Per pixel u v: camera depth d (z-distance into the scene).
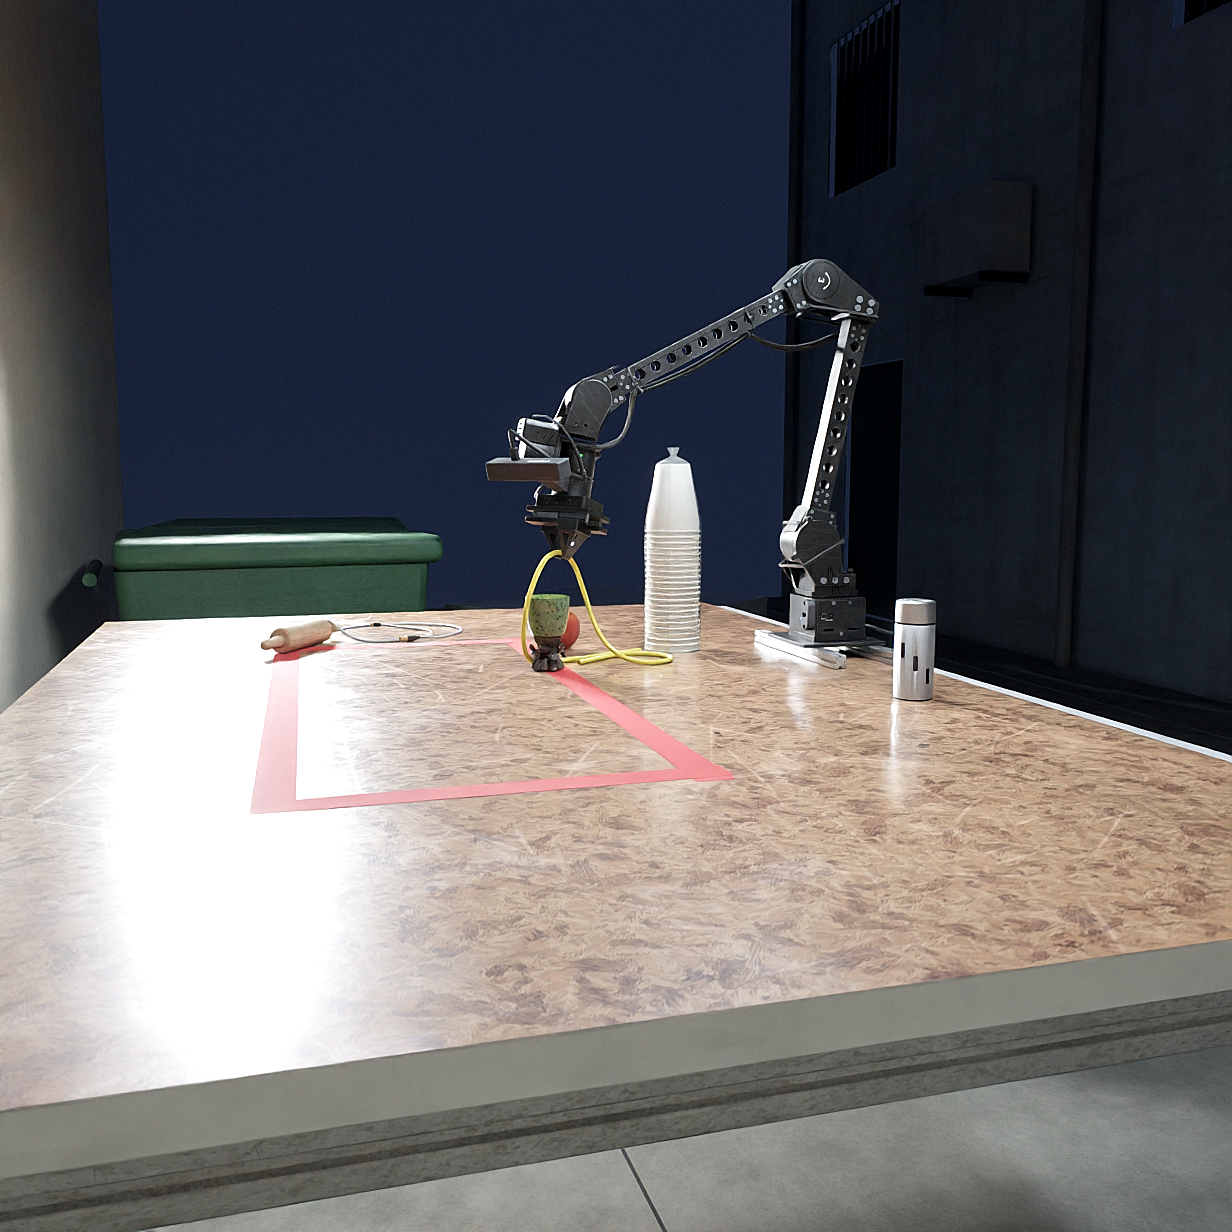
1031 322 7.584
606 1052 0.605
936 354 8.678
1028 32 7.511
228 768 1.127
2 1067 0.560
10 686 2.336
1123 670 6.868
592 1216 1.890
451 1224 1.869
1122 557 6.843
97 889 0.800
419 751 1.196
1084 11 6.823
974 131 8.117
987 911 0.760
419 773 1.109
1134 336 6.685
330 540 2.745
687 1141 2.102
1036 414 7.567
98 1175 0.548
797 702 1.453
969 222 7.628
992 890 0.799
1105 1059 0.711
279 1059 0.568
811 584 1.809
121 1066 0.561
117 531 3.992
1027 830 0.933
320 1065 0.564
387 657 1.806
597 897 0.785
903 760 1.160
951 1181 1.983
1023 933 0.724
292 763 1.146
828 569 1.792
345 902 0.776
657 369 1.747
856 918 0.748
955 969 0.671
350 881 0.816
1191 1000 0.725
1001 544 7.981
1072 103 7.127
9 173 2.496
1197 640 6.306
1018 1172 2.009
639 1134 0.627
